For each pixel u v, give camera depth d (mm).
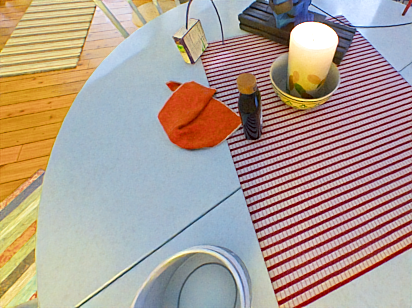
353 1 697
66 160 370
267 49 548
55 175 356
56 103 1348
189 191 351
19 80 1436
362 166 386
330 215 338
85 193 343
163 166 372
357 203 350
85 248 303
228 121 422
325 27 350
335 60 518
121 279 286
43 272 286
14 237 948
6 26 1732
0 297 838
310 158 390
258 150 394
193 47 487
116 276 288
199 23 484
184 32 455
